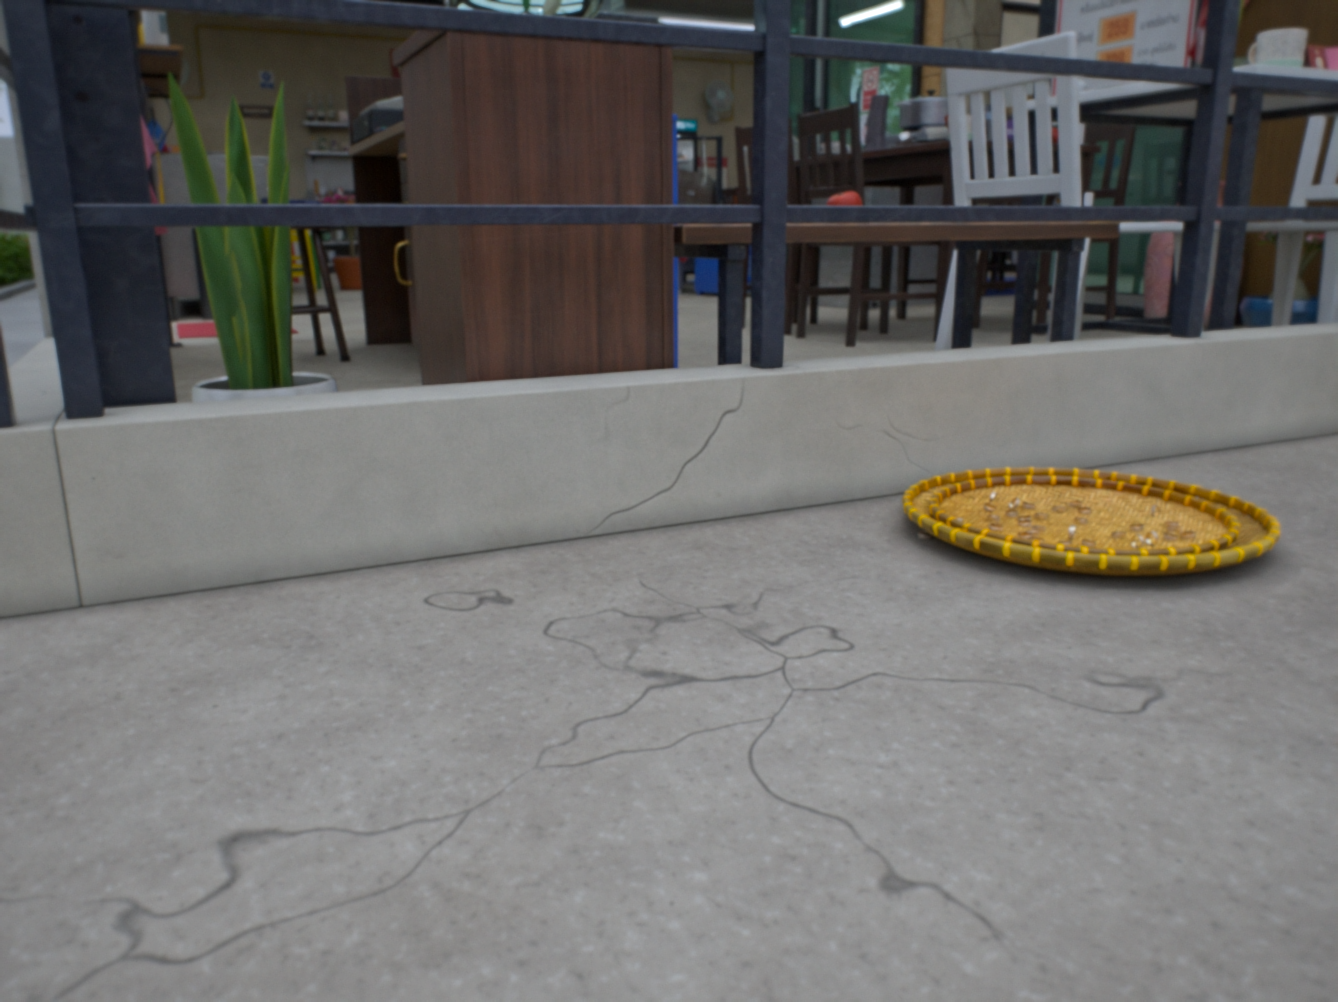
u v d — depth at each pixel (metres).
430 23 1.296
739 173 4.584
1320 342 2.099
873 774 0.836
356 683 1.016
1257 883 0.692
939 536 1.400
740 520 1.579
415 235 1.721
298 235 3.649
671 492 1.537
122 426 1.207
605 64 1.508
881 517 1.588
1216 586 1.267
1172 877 0.700
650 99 1.549
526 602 1.236
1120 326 2.888
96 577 1.231
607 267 1.579
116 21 1.242
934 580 1.299
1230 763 0.848
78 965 0.625
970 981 0.605
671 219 1.491
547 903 0.679
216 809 0.795
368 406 1.321
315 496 1.318
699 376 1.535
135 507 1.232
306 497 1.314
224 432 1.255
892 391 1.669
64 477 1.193
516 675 1.031
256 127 12.161
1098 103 2.511
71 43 1.228
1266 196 4.431
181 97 1.447
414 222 1.341
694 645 1.102
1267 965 0.615
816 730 0.911
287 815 0.785
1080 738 0.892
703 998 0.593
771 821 0.771
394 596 1.261
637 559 1.395
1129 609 1.193
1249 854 0.724
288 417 1.283
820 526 1.542
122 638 1.137
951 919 0.659
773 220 1.554
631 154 1.555
